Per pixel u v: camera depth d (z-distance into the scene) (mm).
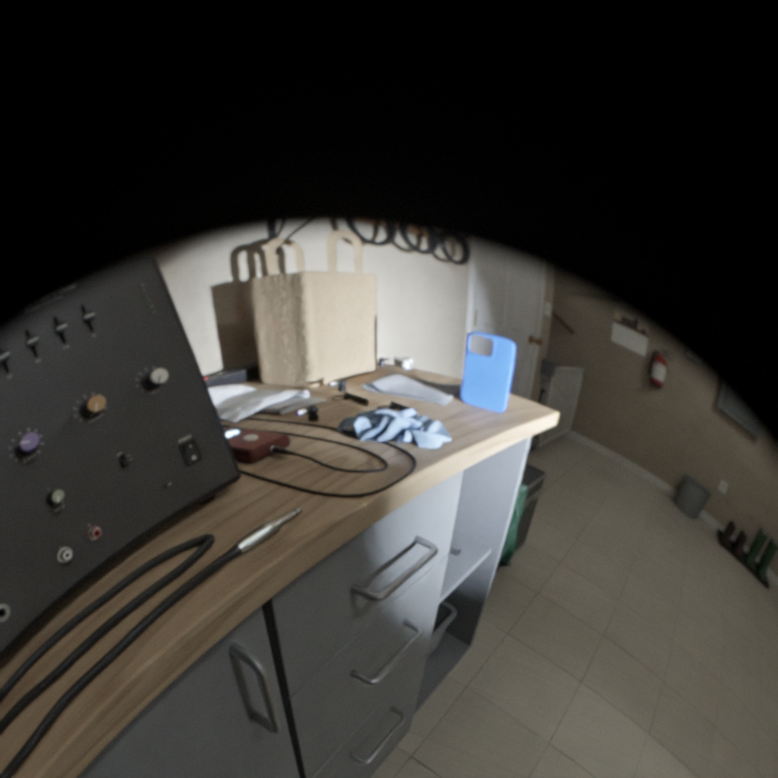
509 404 513
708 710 1255
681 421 1481
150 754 358
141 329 171
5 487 189
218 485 323
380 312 667
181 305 383
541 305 926
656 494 2076
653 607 1487
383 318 693
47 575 255
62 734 243
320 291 345
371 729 844
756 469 1204
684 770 1154
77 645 275
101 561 284
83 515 251
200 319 441
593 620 1433
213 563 289
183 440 272
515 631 1400
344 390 506
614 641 1389
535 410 512
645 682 1308
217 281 366
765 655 1409
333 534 330
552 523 1725
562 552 1618
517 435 467
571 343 1558
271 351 478
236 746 473
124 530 284
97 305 125
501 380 422
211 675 365
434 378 575
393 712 899
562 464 2095
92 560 278
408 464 370
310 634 455
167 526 333
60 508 233
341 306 395
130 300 140
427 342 869
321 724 630
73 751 248
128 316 153
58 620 290
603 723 1237
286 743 573
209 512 338
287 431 422
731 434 1167
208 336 491
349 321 436
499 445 447
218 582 292
